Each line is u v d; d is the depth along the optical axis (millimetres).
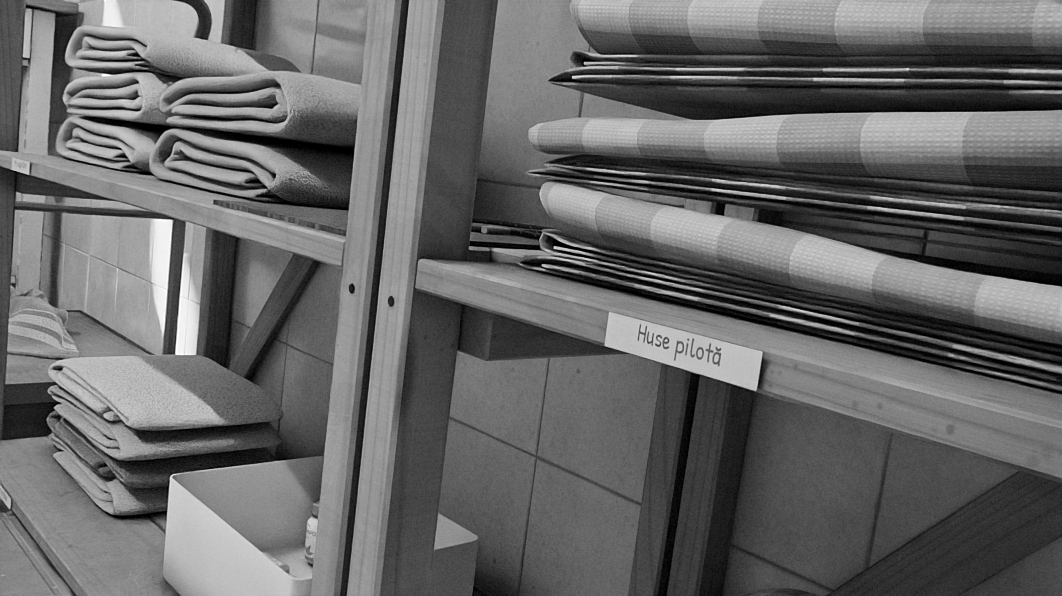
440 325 569
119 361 1380
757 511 837
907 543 715
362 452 585
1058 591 653
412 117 546
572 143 525
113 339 1977
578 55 557
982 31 367
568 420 1016
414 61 545
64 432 1330
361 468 585
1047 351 374
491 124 1116
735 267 448
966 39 374
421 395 569
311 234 638
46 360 1733
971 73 374
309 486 1153
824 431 788
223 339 1632
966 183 389
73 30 2324
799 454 806
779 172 450
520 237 807
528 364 1065
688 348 395
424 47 538
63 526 1139
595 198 514
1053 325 342
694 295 475
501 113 1103
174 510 1009
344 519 603
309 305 1439
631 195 950
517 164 1081
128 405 1201
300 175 876
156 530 1163
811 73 429
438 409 580
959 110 426
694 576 827
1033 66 372
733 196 480
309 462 1147
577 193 524
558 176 570
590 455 991
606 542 974
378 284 586
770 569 826
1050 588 657
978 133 367
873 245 757
